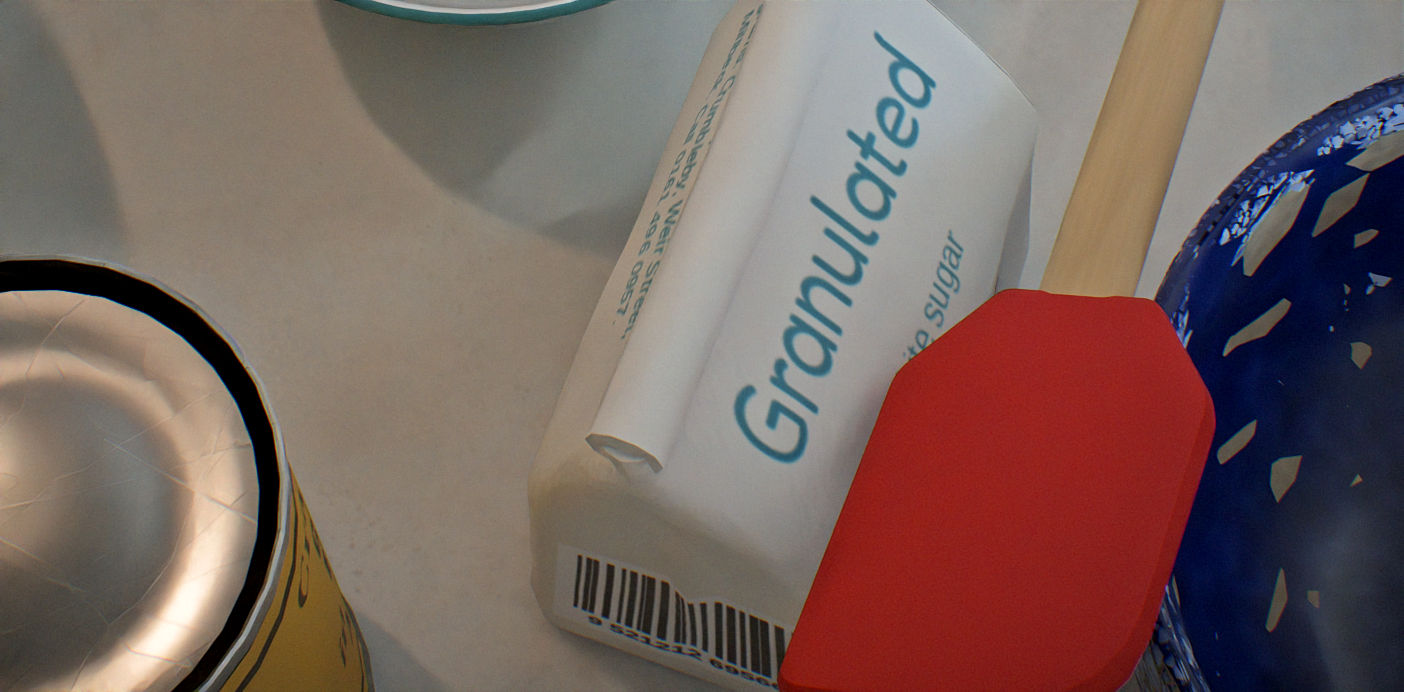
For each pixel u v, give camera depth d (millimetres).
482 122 506
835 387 399
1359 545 452
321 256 493
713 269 378
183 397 368
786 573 391
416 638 459
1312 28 513
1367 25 513
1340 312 459
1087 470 376
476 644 458
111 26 517
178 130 506
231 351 371
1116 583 359
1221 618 437
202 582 356
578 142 504
